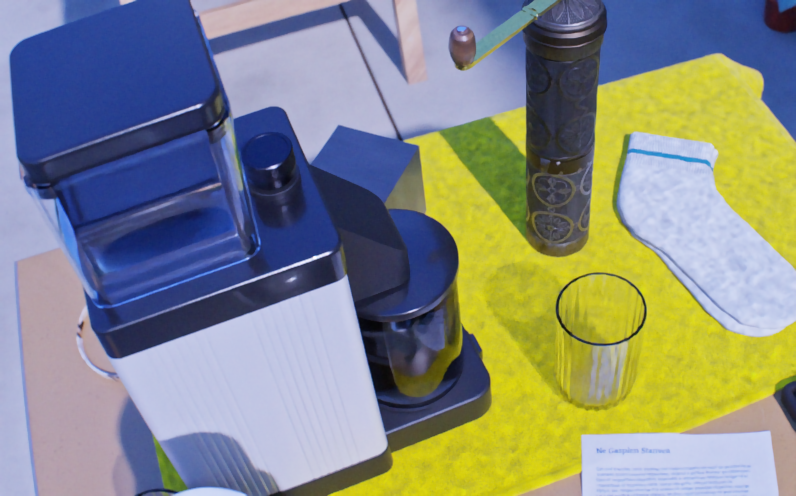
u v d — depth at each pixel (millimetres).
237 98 2118
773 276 832
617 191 918
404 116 2078
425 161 943
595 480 717
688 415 754
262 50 2233
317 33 2275
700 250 852
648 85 1019
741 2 2371
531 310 824
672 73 1033
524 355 793
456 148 955
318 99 2115
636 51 2232
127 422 741
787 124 2071
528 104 756
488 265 856
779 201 910
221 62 2205
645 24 2302
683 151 936
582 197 818
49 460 711
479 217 894
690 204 889
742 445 738
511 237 879
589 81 728
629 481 717
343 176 814
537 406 760
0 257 1793
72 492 693
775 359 789
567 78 716
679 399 764
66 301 823
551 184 797
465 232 882
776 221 893
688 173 916
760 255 849
